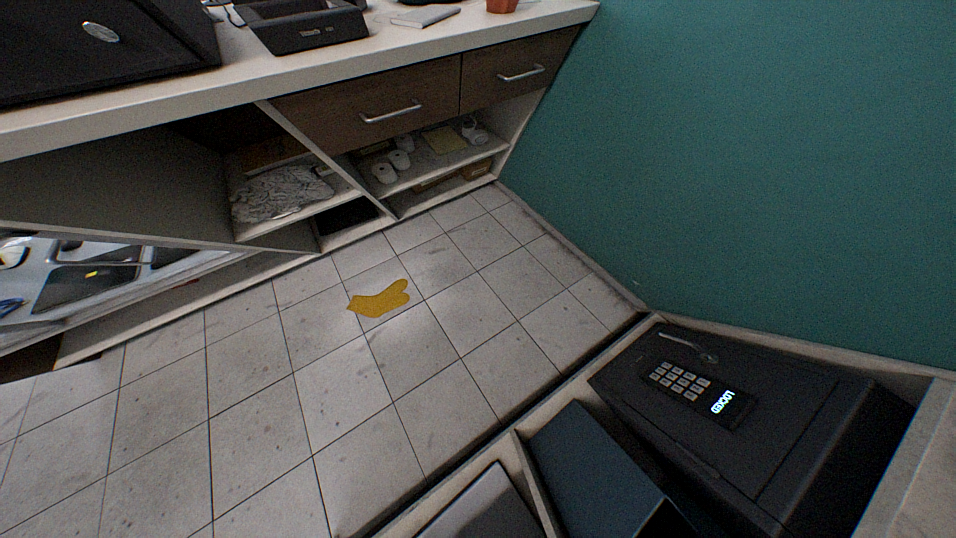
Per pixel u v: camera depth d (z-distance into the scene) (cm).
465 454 63.0
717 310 57.0
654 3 33.2
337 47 28.6
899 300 31.5
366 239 105.2
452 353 77.5
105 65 20.7
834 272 35.1
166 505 59.0
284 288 92.4
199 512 58.2
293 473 61.8
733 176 38.0
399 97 36.1
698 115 36.9
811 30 24.8
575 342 78.5
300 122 31.7
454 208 114.7
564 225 91.9
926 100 22.2
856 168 27.8
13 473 63.1
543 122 66.2
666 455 43.4
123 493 60.4
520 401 69.6
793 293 41.3
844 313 37.2
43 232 29.7
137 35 20.0
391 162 74.0
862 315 35.5
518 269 94.7
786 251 38.4
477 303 87.0
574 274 92.8
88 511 58.7
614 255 77.3
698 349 53.2
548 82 53.3
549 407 61.6
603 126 51.6
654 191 51.2
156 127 57.1
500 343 78.9
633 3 35.0
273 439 65.9
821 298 38.4
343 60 26.7
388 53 28.5
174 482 61.4
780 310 44.9
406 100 37.4
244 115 67.1
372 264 97.7
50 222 29.4
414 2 39.0
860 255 31.9
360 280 93.6
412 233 106.5
